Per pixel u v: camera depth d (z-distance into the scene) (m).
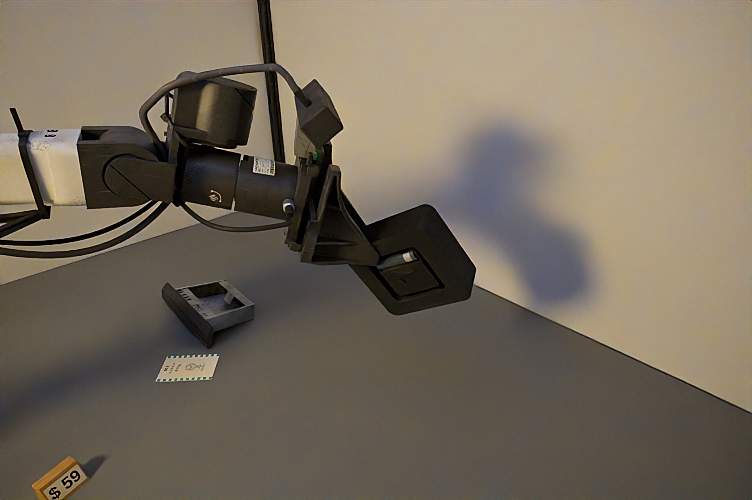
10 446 0.639
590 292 0.789
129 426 0.666
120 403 0.702
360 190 1.120
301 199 0.504
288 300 0.922
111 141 0.444
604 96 0.679
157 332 0.843
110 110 1.011
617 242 0.731
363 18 0.949
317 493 0.576
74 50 0.938
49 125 0.950
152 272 1.016
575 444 0.632
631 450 0.623
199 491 0.580
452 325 0.850
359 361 0.773
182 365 0.768
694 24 0.581
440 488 0.580
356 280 0.980
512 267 0.883
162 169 0.457
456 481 0.587
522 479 0.589
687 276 0.676
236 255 1.075
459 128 0.870
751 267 0.618
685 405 0.686
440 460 0.613
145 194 0.461
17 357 0.791
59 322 0.871
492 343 0.807
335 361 0.774
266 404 0.697
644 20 0.616
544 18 0.703
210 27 1.088
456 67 0.834
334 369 0.758
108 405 0.699
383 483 0.586
